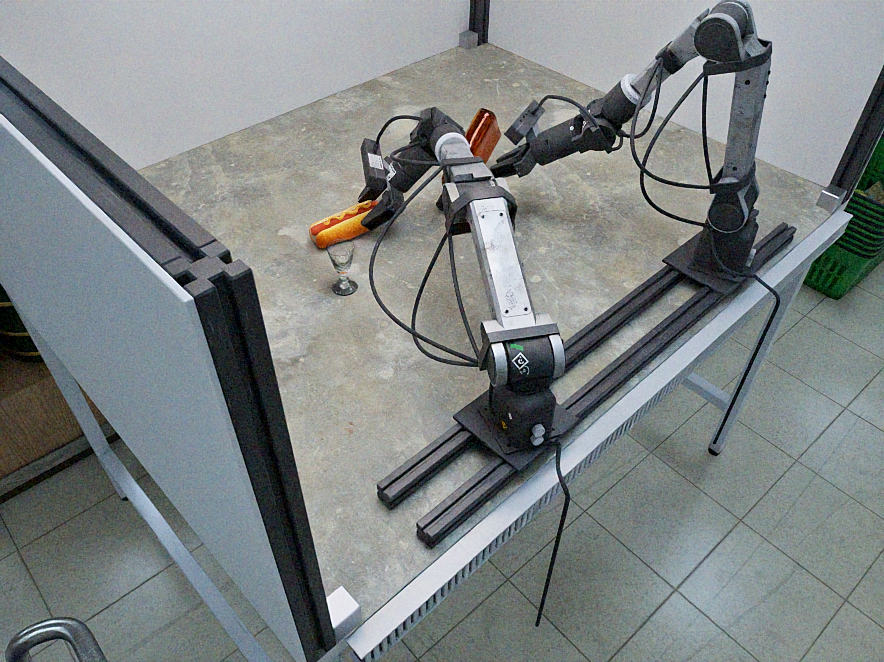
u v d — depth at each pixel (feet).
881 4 4.243
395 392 3.616
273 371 1.639
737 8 3.378
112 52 4.505
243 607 5.794
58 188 1.692
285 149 5.268
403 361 3.769
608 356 3.818
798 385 7.597
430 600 2.903
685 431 7.137
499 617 5.767
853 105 4.624
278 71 5.417
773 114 5.035
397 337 3.896
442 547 3.012
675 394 7.481
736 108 3.541
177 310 1.424
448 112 5.707
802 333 8.162
